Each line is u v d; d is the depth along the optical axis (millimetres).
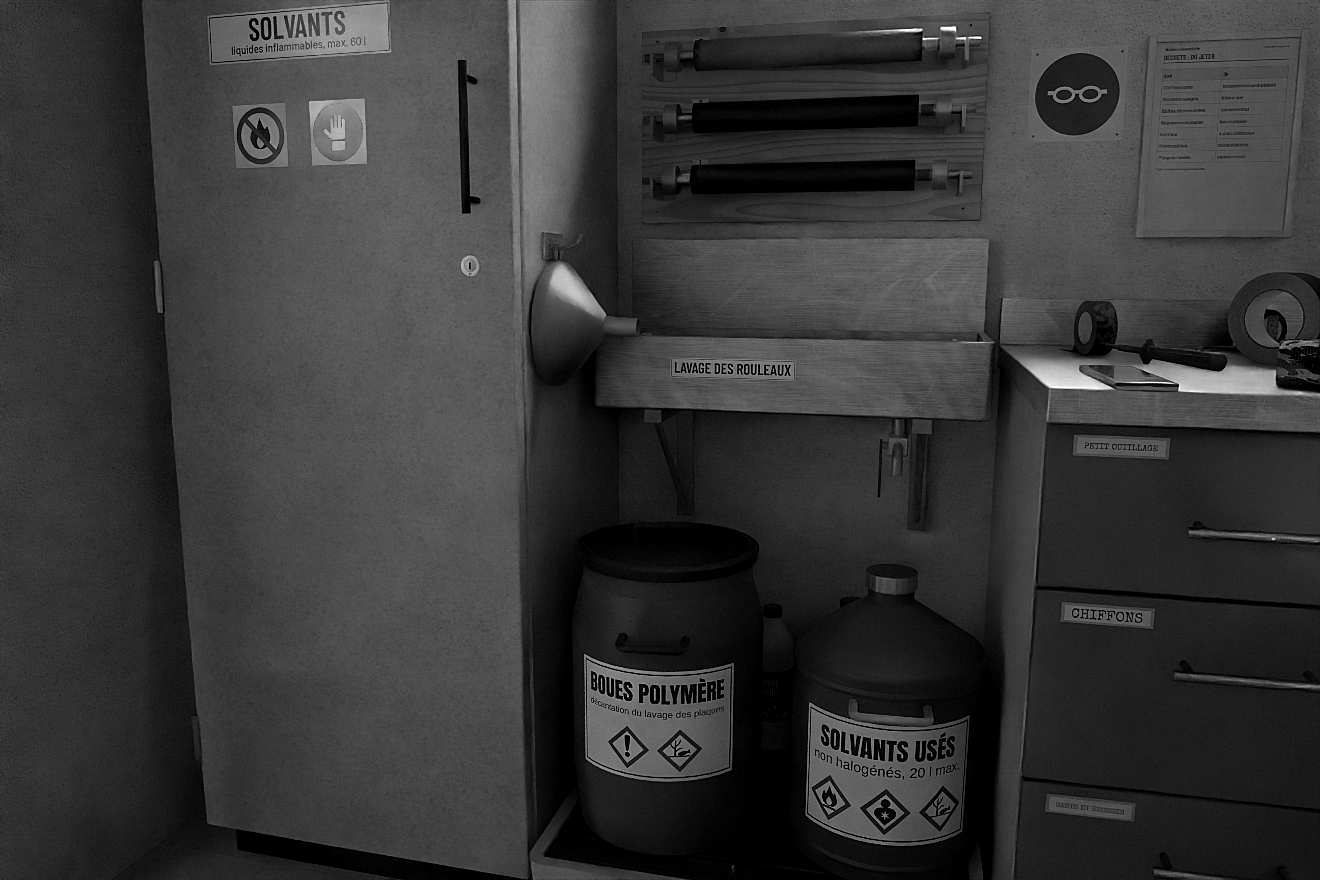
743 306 1781
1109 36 1589
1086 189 1634
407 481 1463
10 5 1392
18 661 1457
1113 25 1585
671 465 1750
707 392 1567
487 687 1485
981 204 1680
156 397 1712
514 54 1336
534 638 1497
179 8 1434
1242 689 1091
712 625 1412
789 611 1882
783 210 1748
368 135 1390
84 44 1524
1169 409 1033
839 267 1727
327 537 1514
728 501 1878
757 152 1743
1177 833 1135
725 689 1431
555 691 1600
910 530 1799
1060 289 1670
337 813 1594
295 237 1445
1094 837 1160
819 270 1737
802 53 1629
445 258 1390
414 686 1517
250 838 1728
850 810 1381
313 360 1470
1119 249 1636
